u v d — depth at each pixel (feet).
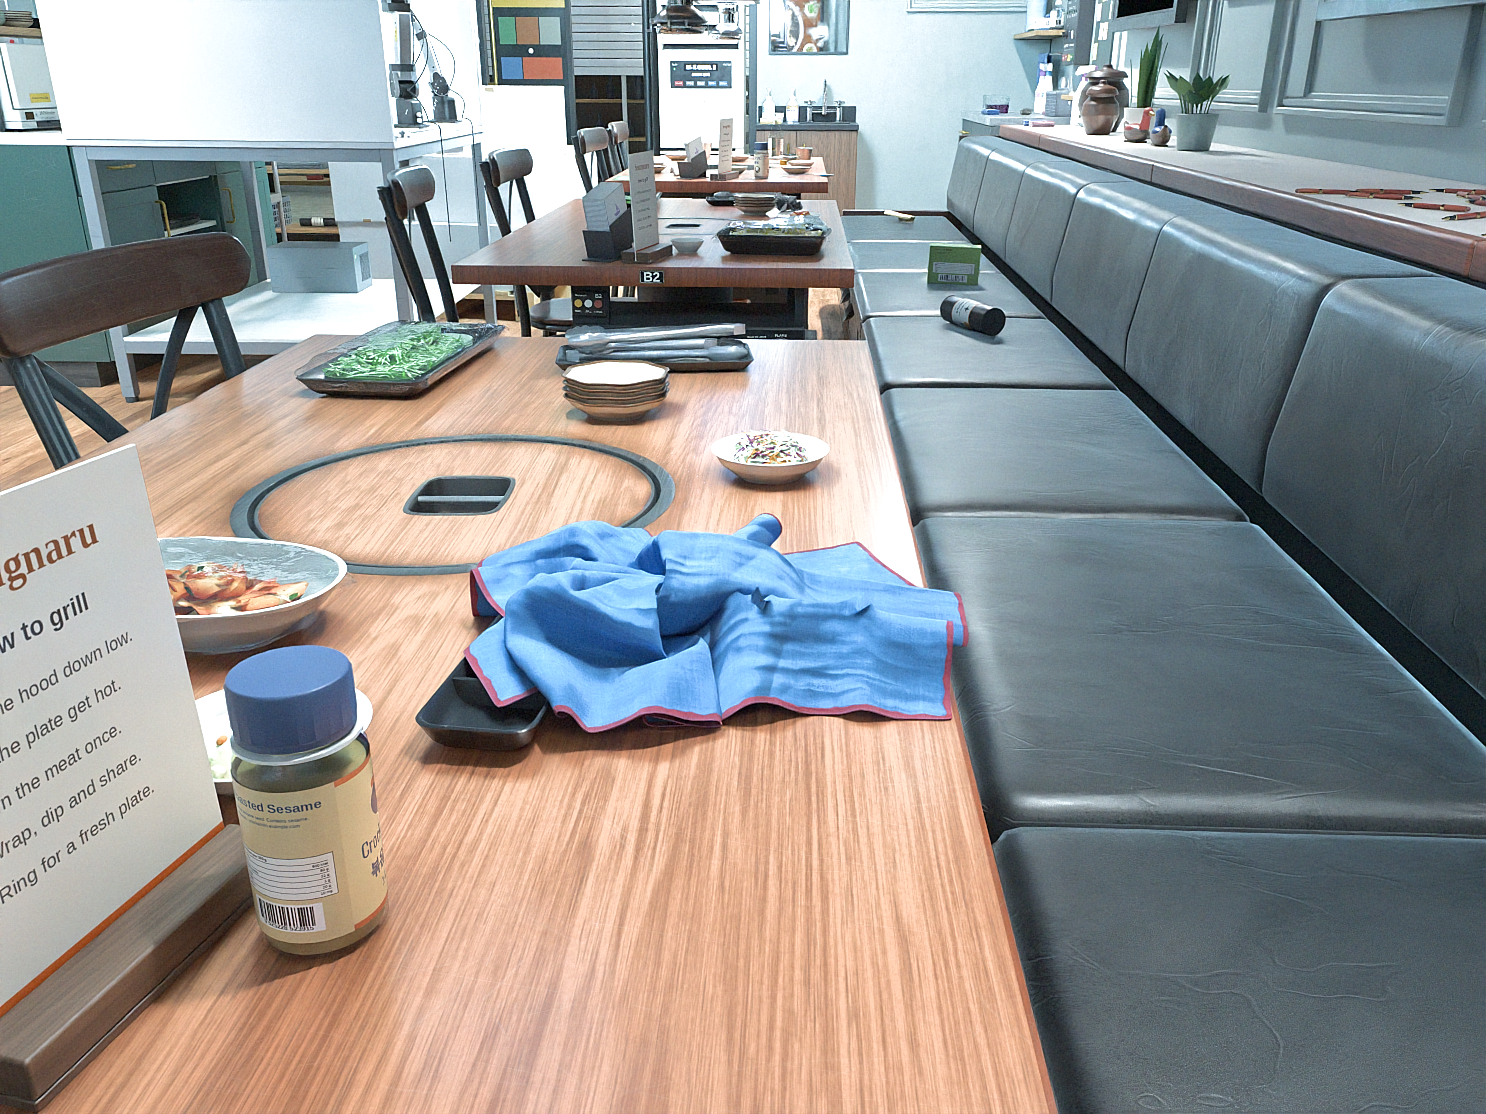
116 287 4.828
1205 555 5.675
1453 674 4.881
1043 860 3.489
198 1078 1.548
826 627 2.501
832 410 4.634
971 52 23.910
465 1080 1.543
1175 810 3.784
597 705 2.355
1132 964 3.081
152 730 1.770
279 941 1.744
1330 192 8.002
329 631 2.782
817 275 8.090
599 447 4.156
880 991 1.692
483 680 2.405
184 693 1.828
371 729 2.366
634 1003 1.669
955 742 2.323
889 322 11.106
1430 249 6.103
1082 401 8.383
